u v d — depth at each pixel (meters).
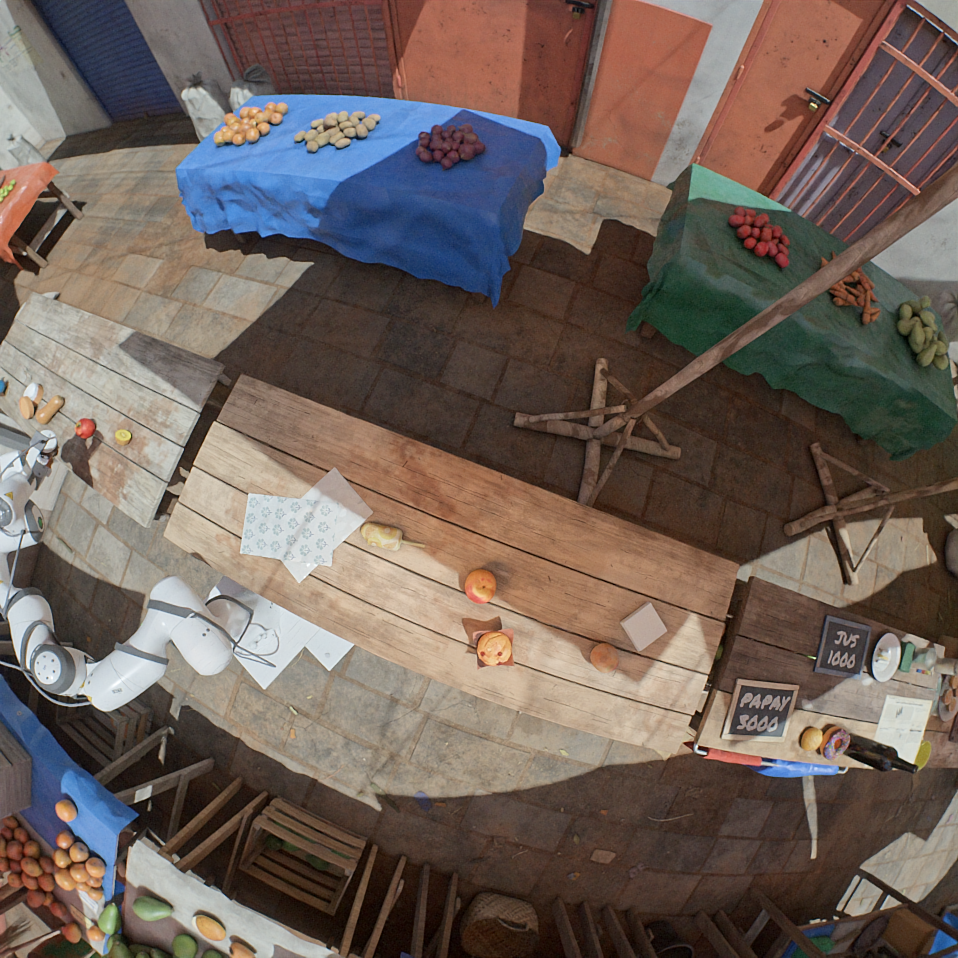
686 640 0.911
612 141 2.115
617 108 1.879
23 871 0.507
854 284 1.349
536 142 1.467
